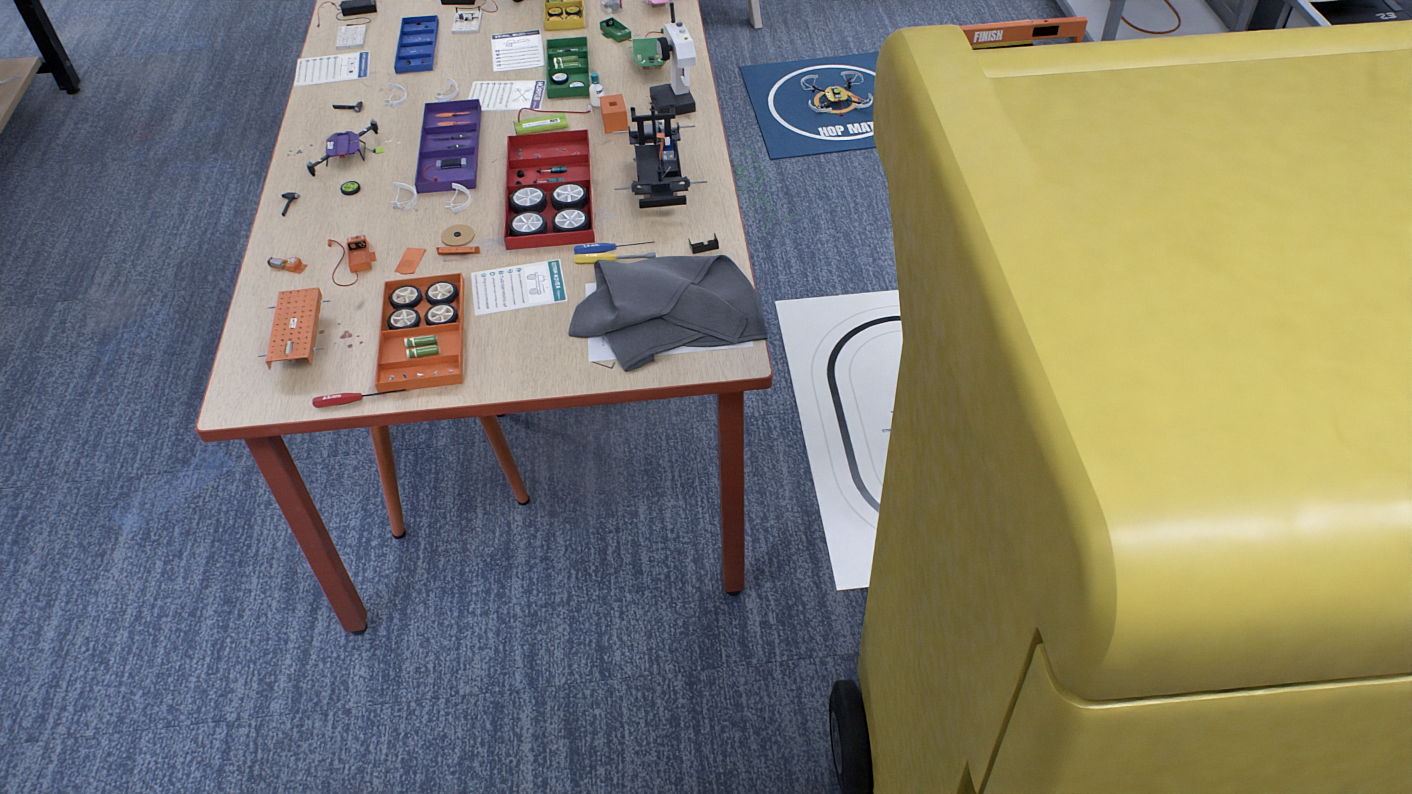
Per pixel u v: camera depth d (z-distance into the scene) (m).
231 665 2.064
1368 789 0.856
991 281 0.812
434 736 1.957
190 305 2.756
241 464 2.398
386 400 1.616
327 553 1.898
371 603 2.149
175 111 3.362
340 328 1.723
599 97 2.075
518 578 2.179
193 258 2.881
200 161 3.179
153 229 2.969
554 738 1.948
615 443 2.410
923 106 0.977
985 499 0.905
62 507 2.331
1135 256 0.815
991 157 0.908
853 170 3.064
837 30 3.583
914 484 1.170
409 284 1.773
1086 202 0.862
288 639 2.099
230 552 2.240
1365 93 0.959
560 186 1.919
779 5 3.705
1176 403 0.712
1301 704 0.737
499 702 1.998
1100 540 0.651
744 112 3.274
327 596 1.990
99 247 2.923
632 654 2.057
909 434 1.259
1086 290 0.790
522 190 1.917
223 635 2.109
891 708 1.511
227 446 2.435
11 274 2.857
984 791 0.923
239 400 1.624
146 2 3.840
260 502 2.326
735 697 1.992
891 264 2.789
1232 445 0.686
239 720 1.988
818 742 1.930
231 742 1.960
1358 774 0.832
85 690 2.037
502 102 2.148
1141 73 0.992
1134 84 0.980
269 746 1.953
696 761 1.912
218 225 2.973
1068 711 0.729
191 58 3.574
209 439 1.597
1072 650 0.689
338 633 2.105
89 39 3.676
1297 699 0.731
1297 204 0.853
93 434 2.470
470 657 2.062
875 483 2.311
